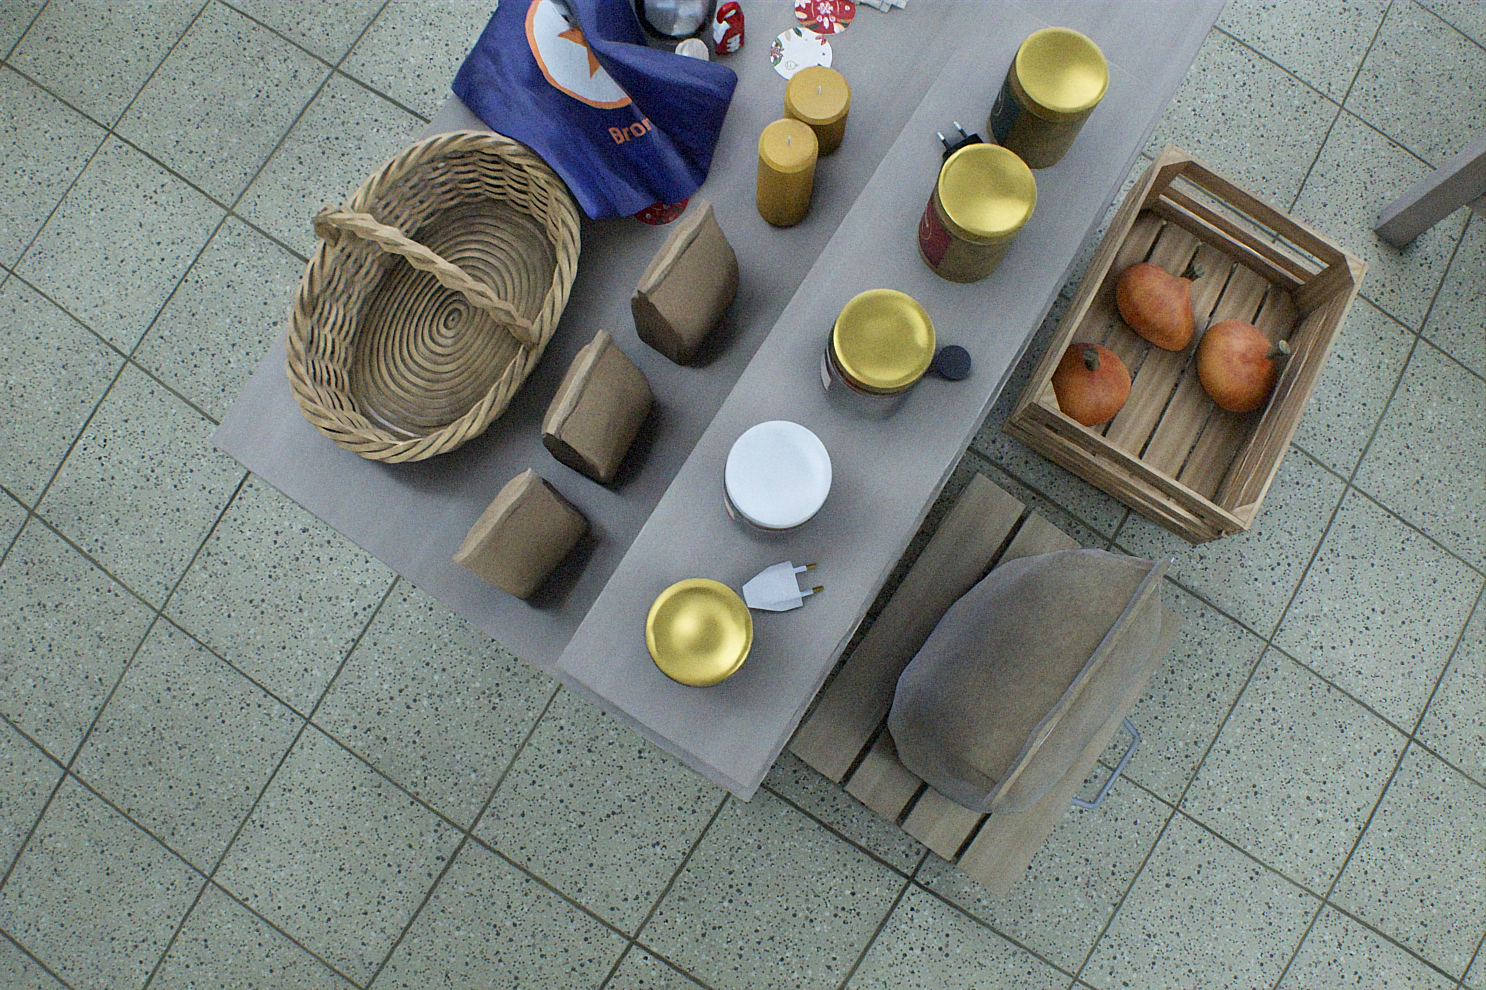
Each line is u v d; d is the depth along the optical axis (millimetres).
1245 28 1984
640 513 1082
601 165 1068
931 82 1147
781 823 1782
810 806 1786
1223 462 1761
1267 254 1738
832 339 848
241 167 1927
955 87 997
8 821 1764
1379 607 1836
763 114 1140
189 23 1968
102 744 1786
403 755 1791
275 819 1773
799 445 834
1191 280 1693
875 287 970
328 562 1832
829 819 1784
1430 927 1761
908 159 986
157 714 1794
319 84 1950
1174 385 1886
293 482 1084
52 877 1753
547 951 1750
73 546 1831
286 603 1822
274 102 1945
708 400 1098
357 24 1967
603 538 1079
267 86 1949
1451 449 1876
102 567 1827
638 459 1090
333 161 1929
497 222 1116
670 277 947
